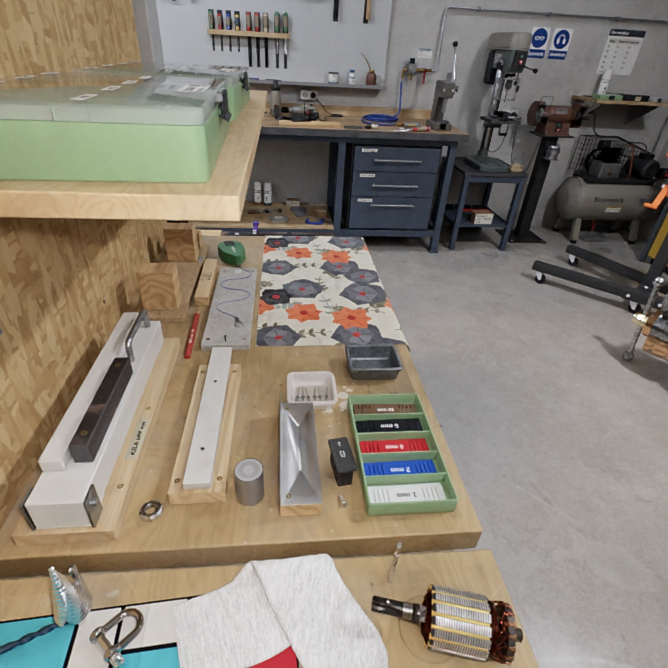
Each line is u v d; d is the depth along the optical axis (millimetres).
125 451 590
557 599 1327
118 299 891
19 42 561
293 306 975
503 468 1736
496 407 2033
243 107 777
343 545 531
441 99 3081
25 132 334
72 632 428
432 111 3187
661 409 2079
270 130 2878
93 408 551
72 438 509
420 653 428
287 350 837
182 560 518
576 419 1992
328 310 968
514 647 398
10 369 536
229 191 356
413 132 2969
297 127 2900
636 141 3850
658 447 1872
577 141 3804
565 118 3371
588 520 1559
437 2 3166
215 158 420
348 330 904
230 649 420
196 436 603
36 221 596
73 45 707
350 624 444
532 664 425
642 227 4132
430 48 3320
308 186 3809
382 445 636
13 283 544
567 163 3903
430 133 2978
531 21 3283
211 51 3181
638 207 3737
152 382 710
